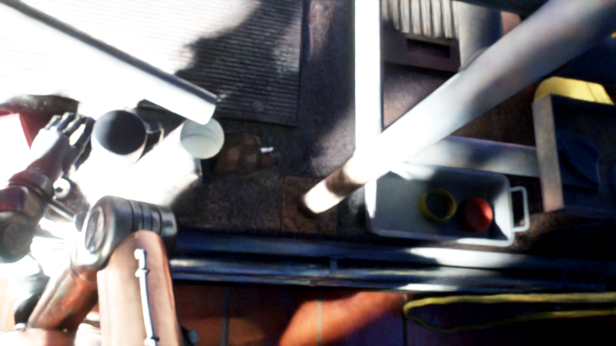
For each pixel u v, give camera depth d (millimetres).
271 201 1011
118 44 992
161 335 511
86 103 960
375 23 774
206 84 1021
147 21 1023
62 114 941
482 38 460
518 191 1191
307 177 1047
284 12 1123
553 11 356
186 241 1098
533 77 405
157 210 627
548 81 1239
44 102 938
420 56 1205
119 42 993
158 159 969
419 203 1092
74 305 683
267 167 1028
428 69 1207
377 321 1778
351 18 1192
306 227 1010
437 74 1219
